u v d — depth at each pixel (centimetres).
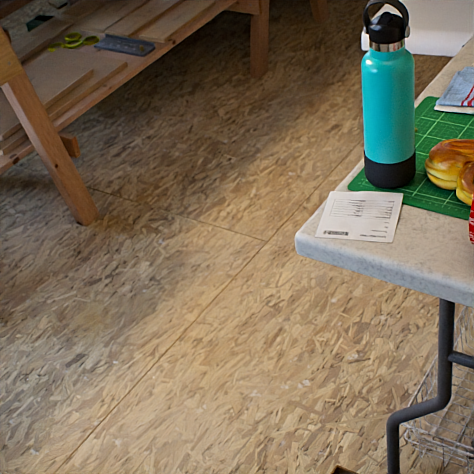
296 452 190.3
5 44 219.5
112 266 248.8
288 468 187.3
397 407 196.4
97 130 310.0
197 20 294.4
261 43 319.9
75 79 263.2
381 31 119.5
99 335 227.2
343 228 128.5
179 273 242.6
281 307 226.7
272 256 243.3
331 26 351.2
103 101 326.2
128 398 208.8
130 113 316.5
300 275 235.6
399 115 125.9
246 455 191.3
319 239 127.5
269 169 277.1
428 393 190.4
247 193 268.4
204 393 207.0
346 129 289.7
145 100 322.7
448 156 130.4
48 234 264.8
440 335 146.9
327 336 216.5
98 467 193.9
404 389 200.2
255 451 191.9
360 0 366.9
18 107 231.3
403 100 124.7
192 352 218.1
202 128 301.9
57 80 264.2
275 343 216.9
